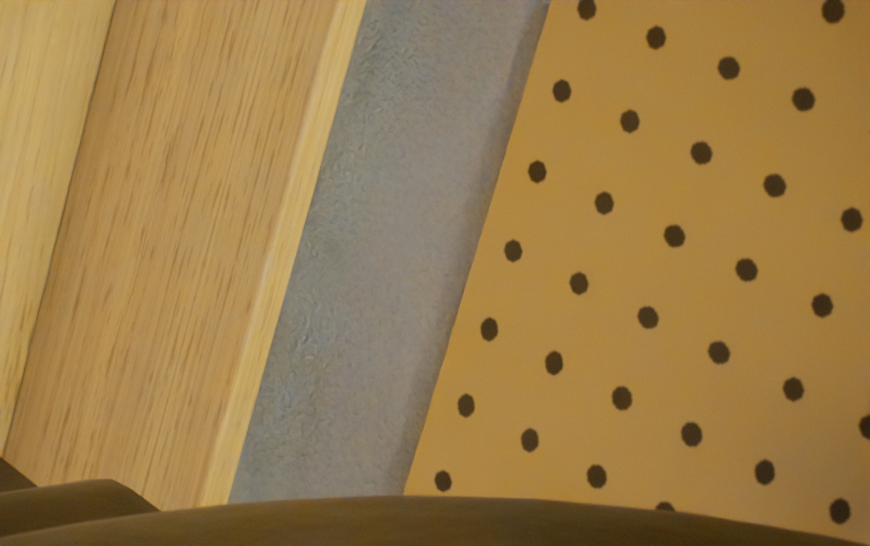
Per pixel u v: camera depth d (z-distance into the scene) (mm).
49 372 852
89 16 816
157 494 826
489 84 771
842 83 671
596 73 717
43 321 852
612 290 719
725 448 700
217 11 795
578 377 728
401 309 797
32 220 834
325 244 814
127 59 820
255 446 839
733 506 700
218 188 800
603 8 714
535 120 731
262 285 793
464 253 781
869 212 669
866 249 670
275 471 834
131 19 817
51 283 848
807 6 675
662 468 713
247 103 790
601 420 725
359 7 774
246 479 842
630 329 716
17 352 854
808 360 683
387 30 793
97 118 830
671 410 710
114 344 833
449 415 757
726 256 696
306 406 824
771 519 693
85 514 86
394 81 793
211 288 805
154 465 826
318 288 817
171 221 813
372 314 805
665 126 705
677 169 703
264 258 791
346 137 806
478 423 751
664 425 712
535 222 733
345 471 816
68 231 842
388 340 802
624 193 714
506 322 742
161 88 812
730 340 697
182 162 809
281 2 779
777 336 688
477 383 750
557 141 727
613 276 719
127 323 828
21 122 811
